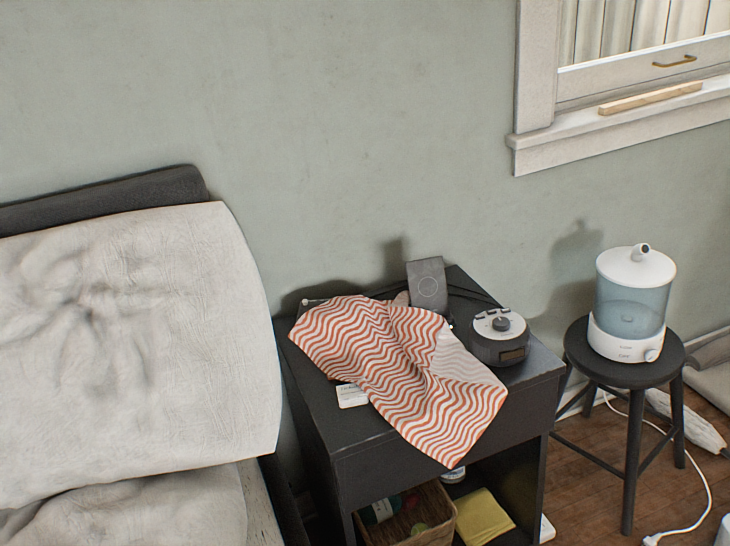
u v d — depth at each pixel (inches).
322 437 40.28
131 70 40.15
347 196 50.51
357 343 46.71
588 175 59.33
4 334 33.42
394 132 49.39
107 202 39.94
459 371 44.15
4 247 36.46
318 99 45.76
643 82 59.71
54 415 34.15
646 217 65.17
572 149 56.37
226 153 45.06
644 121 58.06
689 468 67.07
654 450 61.38
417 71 47.68
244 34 41.71
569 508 64.38
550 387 44.89
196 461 38.91
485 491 60.36
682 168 63.75
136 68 40.20
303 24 42.85
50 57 38.11
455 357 45.27
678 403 61.82
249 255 42.84
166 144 43.17
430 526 58.15
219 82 42.56
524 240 60.16
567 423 74.18
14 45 37.12
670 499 64.09
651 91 59.43
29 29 37.03
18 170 40.40
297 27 42.79
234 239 42.40
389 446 41.29
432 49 47.30
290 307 53.52
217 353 40.97
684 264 71.32
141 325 37.81
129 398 35.22
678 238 68.74
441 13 46.22
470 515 58.73
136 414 36.11
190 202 41.90
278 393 42.44
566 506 64.61
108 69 39.62
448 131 51.22
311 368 46.23
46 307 34.79
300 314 48.41
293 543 45.94
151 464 37.29
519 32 48.75
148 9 38.88
